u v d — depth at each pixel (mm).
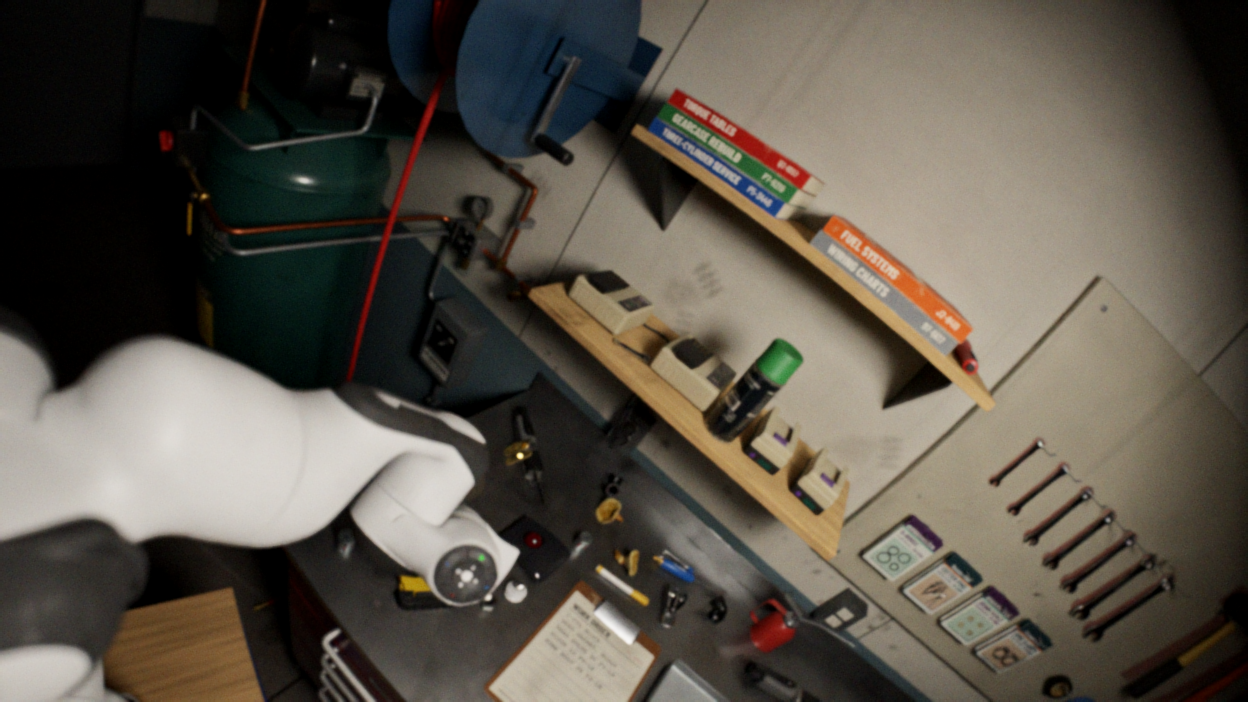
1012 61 636
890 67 741
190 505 184
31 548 104
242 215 916
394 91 959
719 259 1000
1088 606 724
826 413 969
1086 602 739
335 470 288
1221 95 469
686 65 919
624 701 775
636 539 1116
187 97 2153
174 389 175
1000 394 767
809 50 800
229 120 858
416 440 394
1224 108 472
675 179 887
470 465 493
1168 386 604
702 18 874
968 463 822
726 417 815
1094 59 565
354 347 1040
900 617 958
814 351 951
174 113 2147
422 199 1388
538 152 914
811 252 702
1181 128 520
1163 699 663
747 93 879
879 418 916
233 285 1016
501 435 1153
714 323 1042
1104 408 672
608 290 900
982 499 820
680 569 1078
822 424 979
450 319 1322
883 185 808
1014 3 603
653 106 978
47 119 1599
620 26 810
